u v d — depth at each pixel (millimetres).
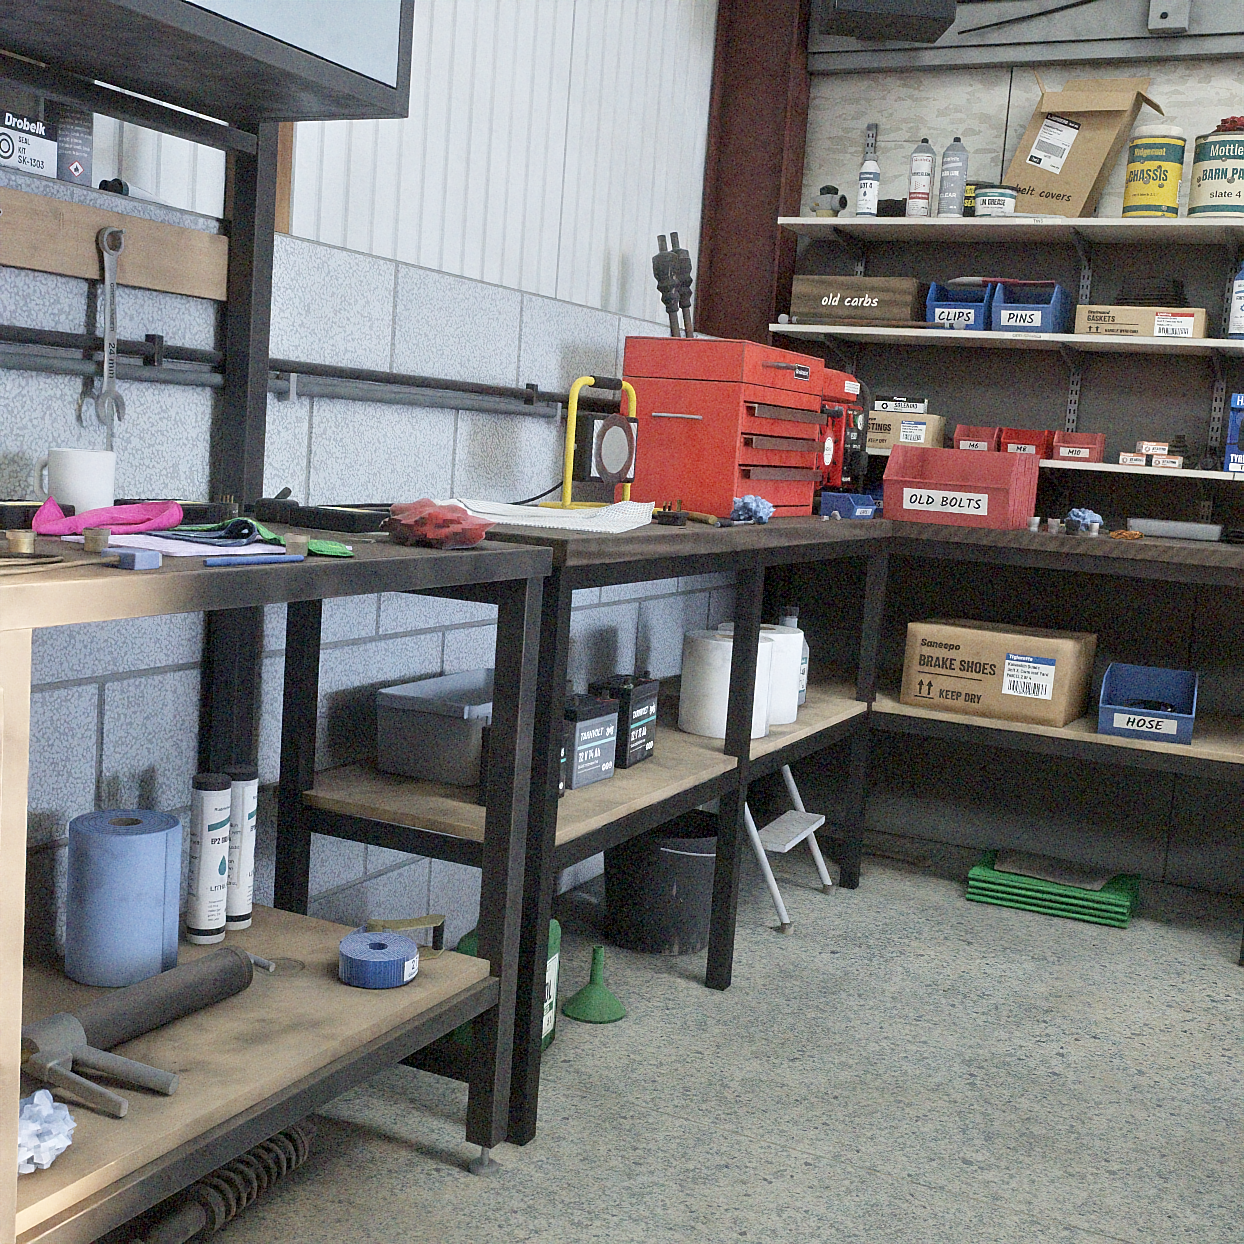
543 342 3205
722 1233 2090
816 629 4429
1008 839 4230
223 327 2323
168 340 2216
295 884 2459
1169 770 3446
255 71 1829
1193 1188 2323
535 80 3436
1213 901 3917
